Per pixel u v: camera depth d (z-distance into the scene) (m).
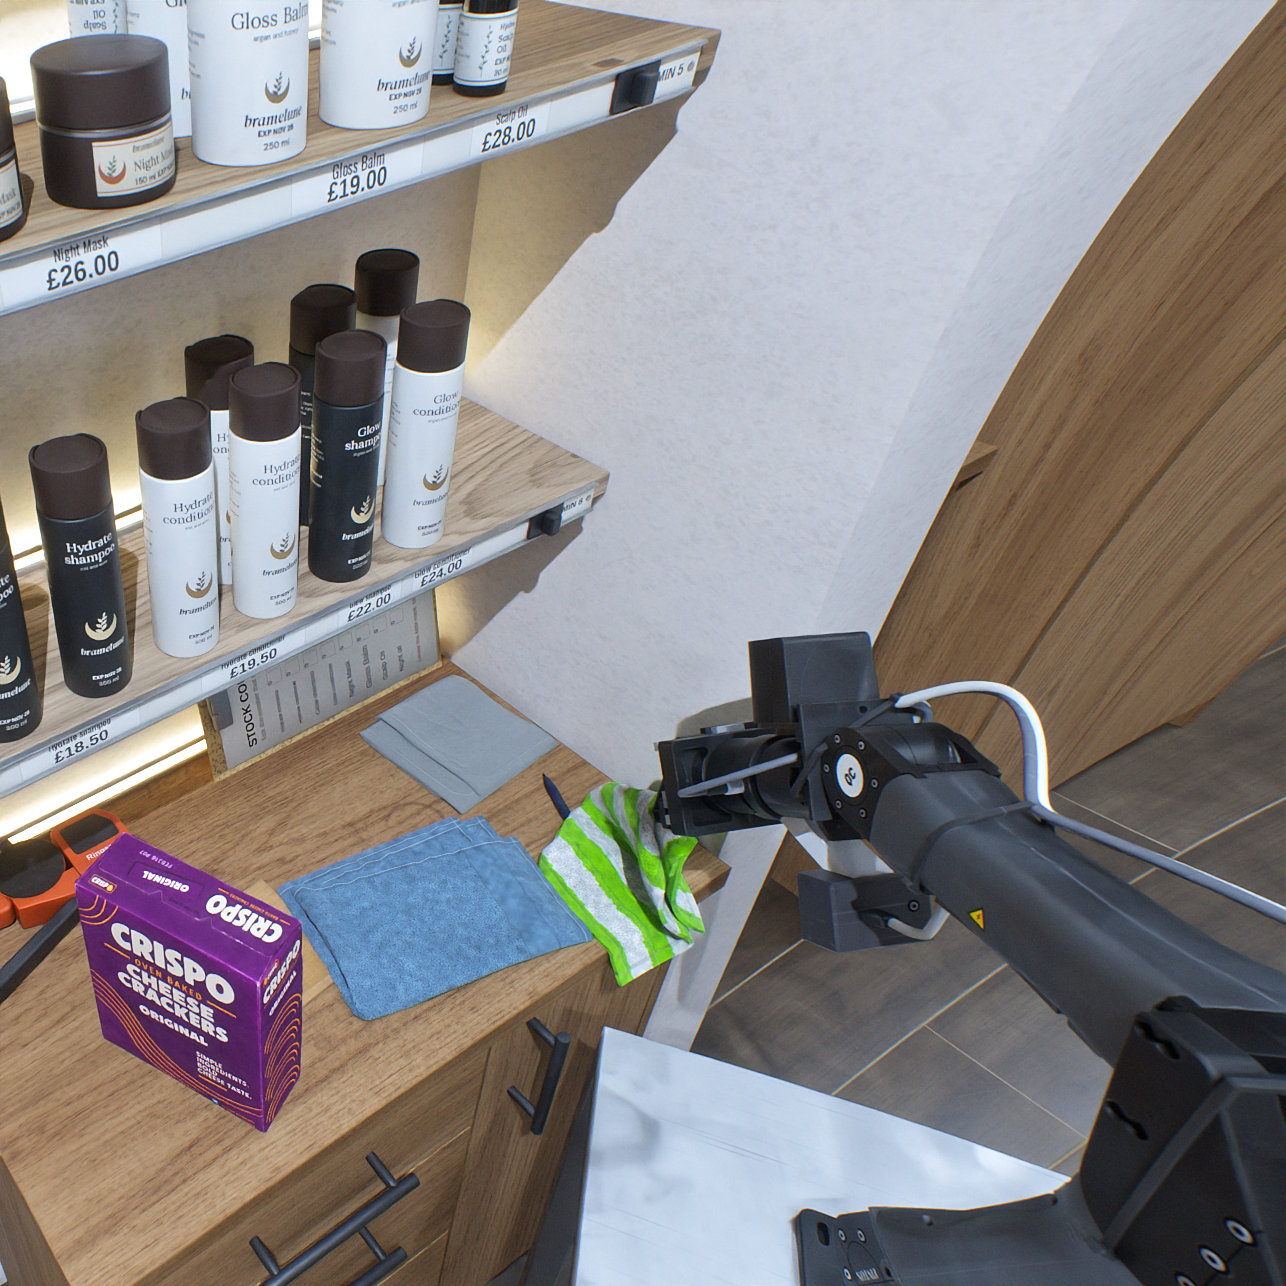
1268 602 1.993
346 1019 0.986
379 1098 0.931
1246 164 1.267
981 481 1.524
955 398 0.823
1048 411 1.438
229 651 0.867
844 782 0.717
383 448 1.000
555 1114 1.287
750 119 0.806
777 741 0.807
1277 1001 0.516
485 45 0.711
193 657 0.864
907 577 1.617
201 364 0.806
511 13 0.703
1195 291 1.314
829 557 0.883
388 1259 1.100
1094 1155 0.541
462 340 0.837
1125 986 0.530
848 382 0.818
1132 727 2.125
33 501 0.943
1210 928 1.997
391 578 0.924
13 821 1.147
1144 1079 0.511
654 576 1.033
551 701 1.220
